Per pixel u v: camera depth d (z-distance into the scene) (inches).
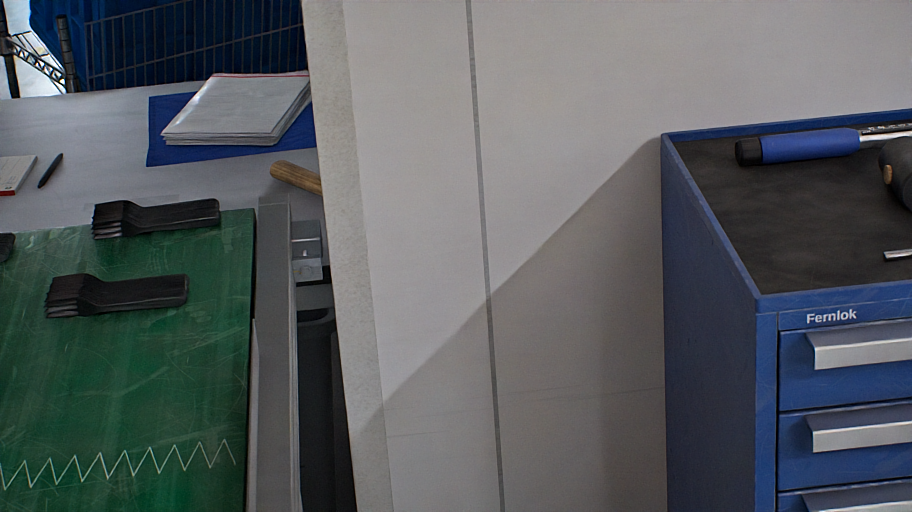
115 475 64.62
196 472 64.42
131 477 64.41
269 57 155.95
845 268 67.53
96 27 146.64
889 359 64.90
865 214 72.06
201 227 85.41
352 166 80.78
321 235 86.98
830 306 65.25
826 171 76.55
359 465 87.62
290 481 63.03
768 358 65.92
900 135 77.63
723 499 74.87
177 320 76.22
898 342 64.62
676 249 79.92
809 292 64.98
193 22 148.35
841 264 67.88
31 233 86.32
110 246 84.17
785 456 67.86
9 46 157.54
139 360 72.98
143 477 64.35
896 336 64.80
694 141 80.93
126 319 76.67
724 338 71.21
